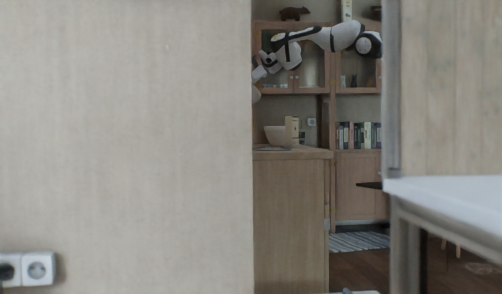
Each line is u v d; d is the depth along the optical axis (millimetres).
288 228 2378
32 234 1335
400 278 1021
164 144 1365
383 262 4052
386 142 1035
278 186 2361
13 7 1299
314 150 2450
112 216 1358
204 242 1393
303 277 2400
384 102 1041
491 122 1072
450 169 1069
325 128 5282
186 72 1362
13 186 1323
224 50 1371
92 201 1350
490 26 1060
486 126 1072
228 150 1387
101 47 1331
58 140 1331
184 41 1357
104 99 1339
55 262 1344
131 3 1334
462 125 1066
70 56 1323
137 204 1365
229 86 1378
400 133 1054
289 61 2763
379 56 2539
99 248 1359
